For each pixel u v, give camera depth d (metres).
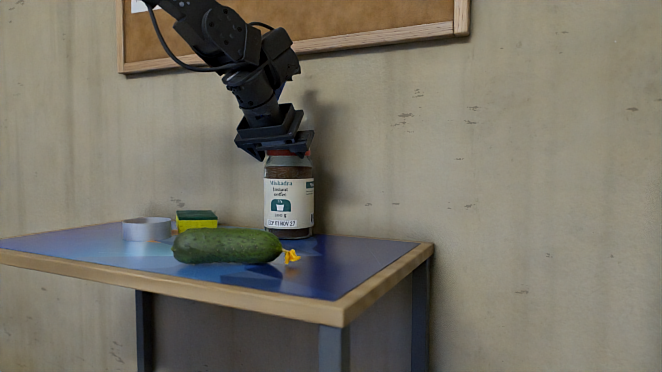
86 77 1.141
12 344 1.359
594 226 0.662
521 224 0.706
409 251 0.690
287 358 0.917
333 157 0.845
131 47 1.045
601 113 0.650
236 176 0.949
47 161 1.232
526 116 0.694
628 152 0.638
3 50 1.294
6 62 1.291
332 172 0.848
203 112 0.978
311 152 0.865
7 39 1.282
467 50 0.727
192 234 0.581
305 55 0.859
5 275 1.355
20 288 1.324
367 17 0.785
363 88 0.811
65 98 1.183
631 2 0.627
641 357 0.645
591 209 0.663
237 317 0.969
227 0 0.916
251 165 0.930
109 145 1.118
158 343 1.081
